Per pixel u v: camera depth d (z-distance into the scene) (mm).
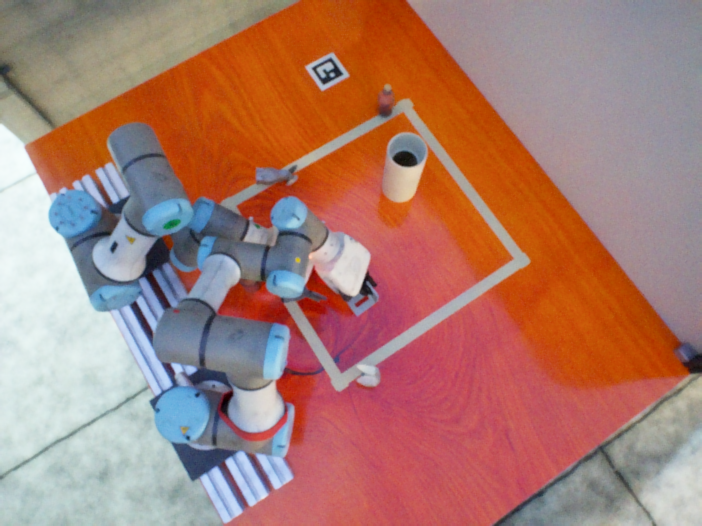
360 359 1164
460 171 1284
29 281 2005
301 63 1360
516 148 1303
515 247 1235
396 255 1227
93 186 1222
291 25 1391
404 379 1153
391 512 1082
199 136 1303
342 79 1349
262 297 1198
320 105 1329
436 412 1135
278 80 1347
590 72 984
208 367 735
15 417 1874
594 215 1208
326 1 1412
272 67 1357
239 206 1255
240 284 1205
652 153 959
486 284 1211
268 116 1319
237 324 734
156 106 1324
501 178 1281
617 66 922
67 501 1803
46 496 1806
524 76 1159
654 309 1199
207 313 754
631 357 1170
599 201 1166
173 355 726
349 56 1367
